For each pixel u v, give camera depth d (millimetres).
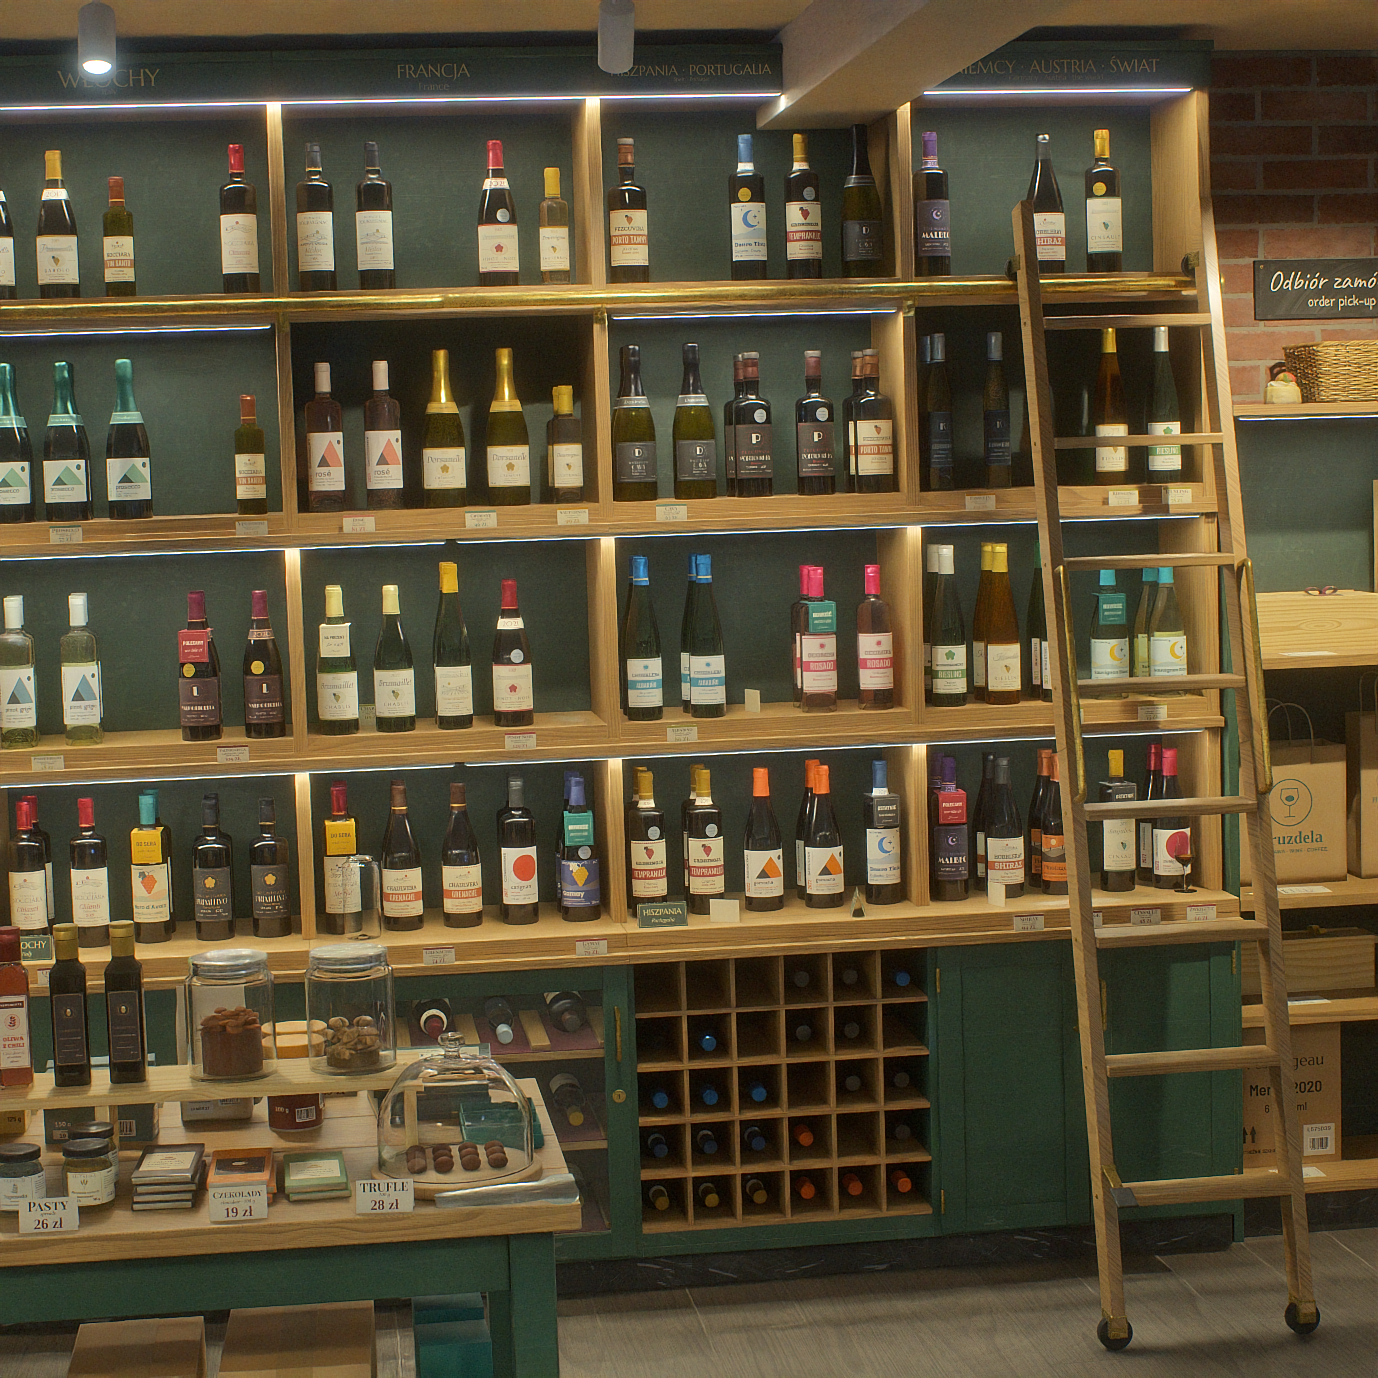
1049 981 5625
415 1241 3395
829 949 5526
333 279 5474
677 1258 5636
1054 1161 5658
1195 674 5799
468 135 5742
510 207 5497
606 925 5580
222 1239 3313
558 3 5071
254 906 5560
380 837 5839
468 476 5801
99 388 5684
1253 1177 5236
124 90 5315
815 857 5689
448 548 5808
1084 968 5212
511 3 5053
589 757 5546
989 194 5901
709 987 5779
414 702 5564
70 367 5516
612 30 4534
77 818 5750
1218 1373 4998
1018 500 5643
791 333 5868
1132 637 6025
